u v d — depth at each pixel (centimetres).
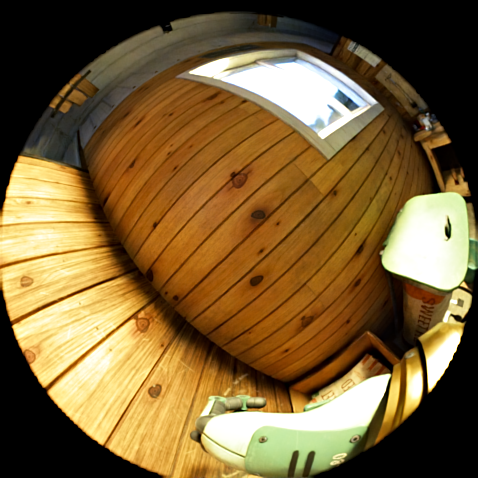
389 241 32.8
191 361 33.1
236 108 36.9
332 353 48.1
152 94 34.7
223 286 45.3
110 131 38.2
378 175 36.6
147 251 45.1
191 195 42.2
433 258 10.2
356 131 32.7
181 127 38.8
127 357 18.9
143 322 31.5
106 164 41.2
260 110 36.9
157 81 32.1
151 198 42.7
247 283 44.8
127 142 39.6
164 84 33.3
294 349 47.8
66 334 8.3
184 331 42.2
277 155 39.3
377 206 38.8
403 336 28.4
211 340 48.4
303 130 35.5
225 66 34.6
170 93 35.1
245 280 44.7
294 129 36.7
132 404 9.4
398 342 33.7
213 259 44.3
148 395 14.2
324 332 46.4
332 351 47.9
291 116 34.8
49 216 13.3
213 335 48.0
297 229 42.1
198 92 35.4
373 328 45.9
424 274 12.4
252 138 38.8
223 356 45.1
